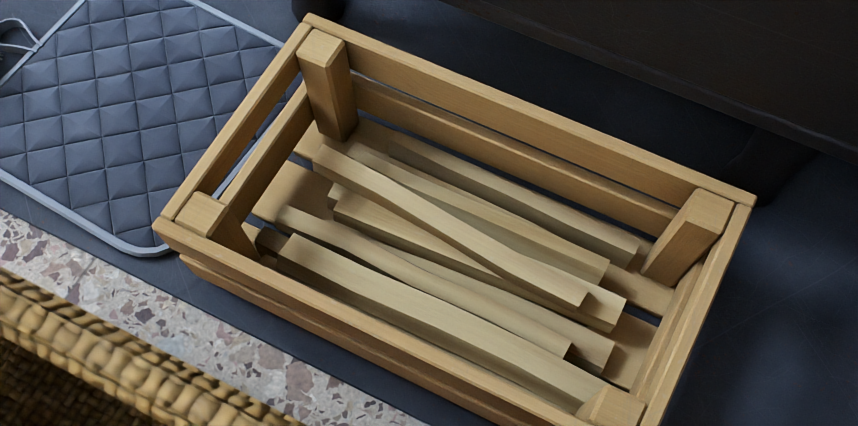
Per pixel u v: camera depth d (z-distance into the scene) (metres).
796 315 0.519
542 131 0.464
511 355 0.472
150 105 0.576
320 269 0.494
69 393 0.475
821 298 0.523
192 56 0.591
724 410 0.496
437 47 0.604
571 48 0.440
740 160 0.530
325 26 0.481
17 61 0.604
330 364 0.511
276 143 0.513
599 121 0.577
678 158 0.564
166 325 0.527
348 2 0.621
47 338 0.240
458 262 0.501
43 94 0.580
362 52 0.482
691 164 0.562
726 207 0.431
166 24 0.603
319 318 0.436
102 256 0.542
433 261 0.513
